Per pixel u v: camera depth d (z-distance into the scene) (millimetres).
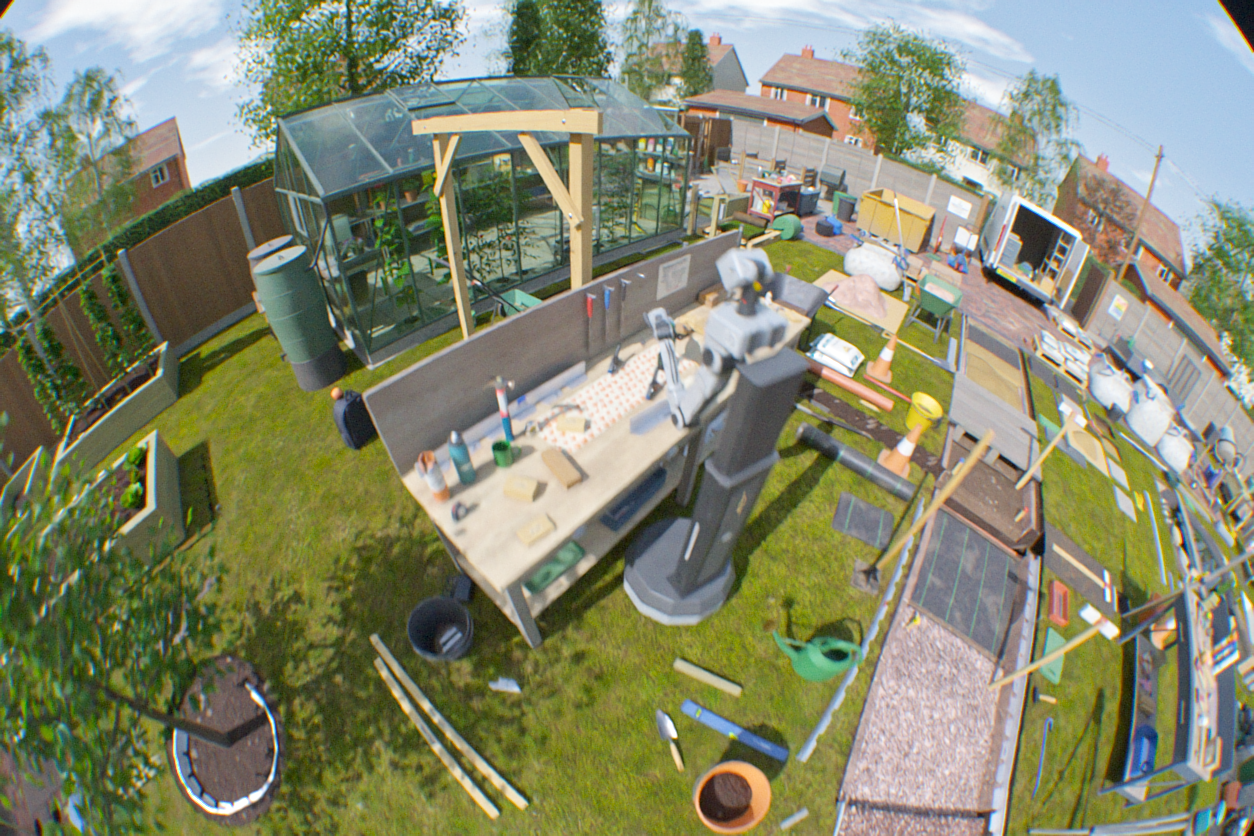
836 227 7258
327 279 5217
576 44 8195
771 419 1215
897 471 2825
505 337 1698
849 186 9619
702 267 2606
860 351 4090
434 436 1666
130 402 2680
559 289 4703
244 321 4440
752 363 1115
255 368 3611
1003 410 3562
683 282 2518
